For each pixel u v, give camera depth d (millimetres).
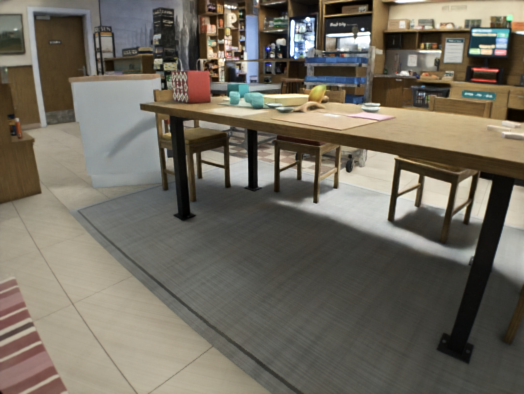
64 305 1233
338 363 1015
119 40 6133
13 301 1208
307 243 1770
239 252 1673
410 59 5703
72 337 1073
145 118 2508
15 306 1180
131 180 2617
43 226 1884
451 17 5079
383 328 1164
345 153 3247
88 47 5693
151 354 1037
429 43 5260
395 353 1046
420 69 5631
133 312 1230
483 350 1025
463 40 3163
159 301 1303
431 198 2420
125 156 2548
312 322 1201
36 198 2306
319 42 6087
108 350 1036
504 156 784
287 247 1728
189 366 999
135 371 964
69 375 914
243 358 1034
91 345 1048
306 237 1833
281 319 1216
